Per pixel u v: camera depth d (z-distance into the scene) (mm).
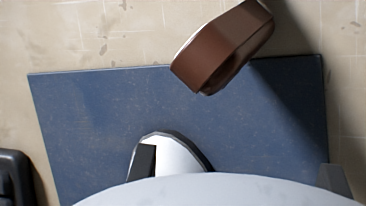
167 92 285
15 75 326
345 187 96
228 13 201
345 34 241
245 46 192
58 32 302
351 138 257
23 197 344
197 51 177
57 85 312
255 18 219
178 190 69
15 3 307
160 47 280
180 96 282
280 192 68
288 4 246
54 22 301
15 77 327
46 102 320
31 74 318
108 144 313
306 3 242
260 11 231
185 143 282
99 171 323
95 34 293
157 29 277
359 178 263
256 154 277
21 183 340
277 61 255
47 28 304
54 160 335
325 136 259
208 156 289
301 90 255
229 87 269
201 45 177
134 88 292
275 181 72
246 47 193
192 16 267
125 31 285
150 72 284
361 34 238
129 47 287
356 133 255
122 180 319
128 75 291
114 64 295
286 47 253
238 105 271
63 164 333
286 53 254
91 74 300
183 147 281
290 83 256
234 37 187
